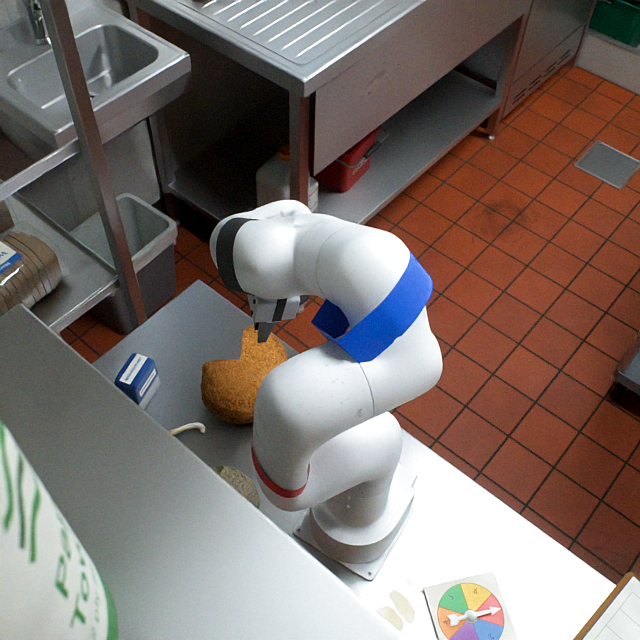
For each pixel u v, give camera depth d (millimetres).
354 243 645
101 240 2295
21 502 257
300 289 755
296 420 637
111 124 1716
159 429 476
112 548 429
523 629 980
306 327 2384
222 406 1105
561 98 3122
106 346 2325
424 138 2641
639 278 2534
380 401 659
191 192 2456
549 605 1000
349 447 824
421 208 2713
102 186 1177
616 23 3101
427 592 1003
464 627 976
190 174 2507
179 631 403
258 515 443
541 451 2137
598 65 3185
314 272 690
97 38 1868
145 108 1773
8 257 1274
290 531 1055
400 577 1019
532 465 2110
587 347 2358
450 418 2196
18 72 1747
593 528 2001
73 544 330
